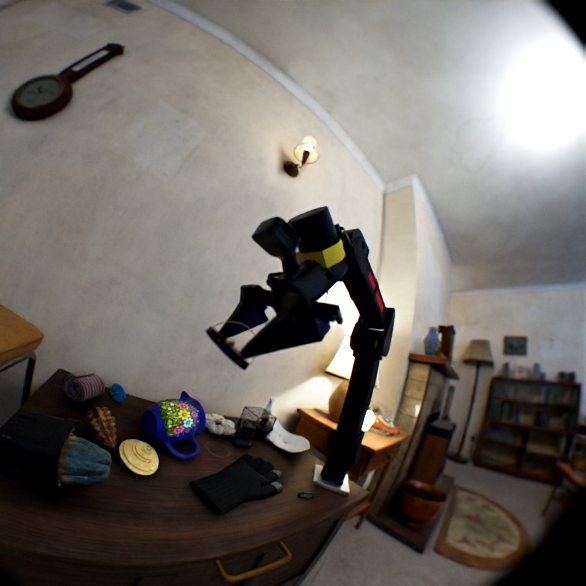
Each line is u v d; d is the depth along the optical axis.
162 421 0.308
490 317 1.826
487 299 1.951
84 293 0.497
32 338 0.295
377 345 0.370
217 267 0.730
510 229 1.111
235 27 0.797
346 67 0.853
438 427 0.803
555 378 0.765
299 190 0.998
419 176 1.307
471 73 0.494
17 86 0.336
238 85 0.882
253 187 0.850
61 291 0.460
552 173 0.519
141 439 0.300
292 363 0.860
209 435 0.426
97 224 0.532
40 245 0.433
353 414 0.354
